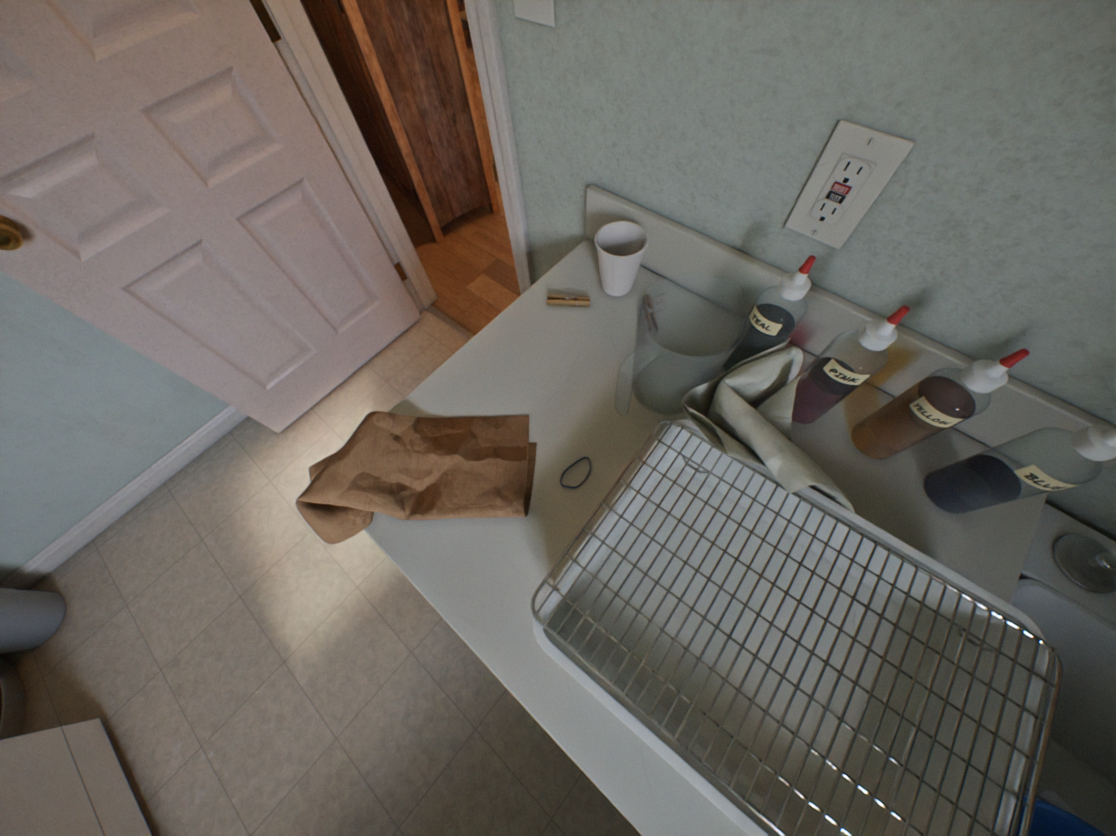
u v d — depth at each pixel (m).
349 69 1.637
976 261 0.367
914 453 0.473
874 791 0.281
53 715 1.185
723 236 0.525
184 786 1.088
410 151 1.660
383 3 1.287
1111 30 0.239
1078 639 0.444
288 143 1.058
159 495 1.501
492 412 0.536
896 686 0.369
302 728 1.134
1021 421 0.424
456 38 1.464
